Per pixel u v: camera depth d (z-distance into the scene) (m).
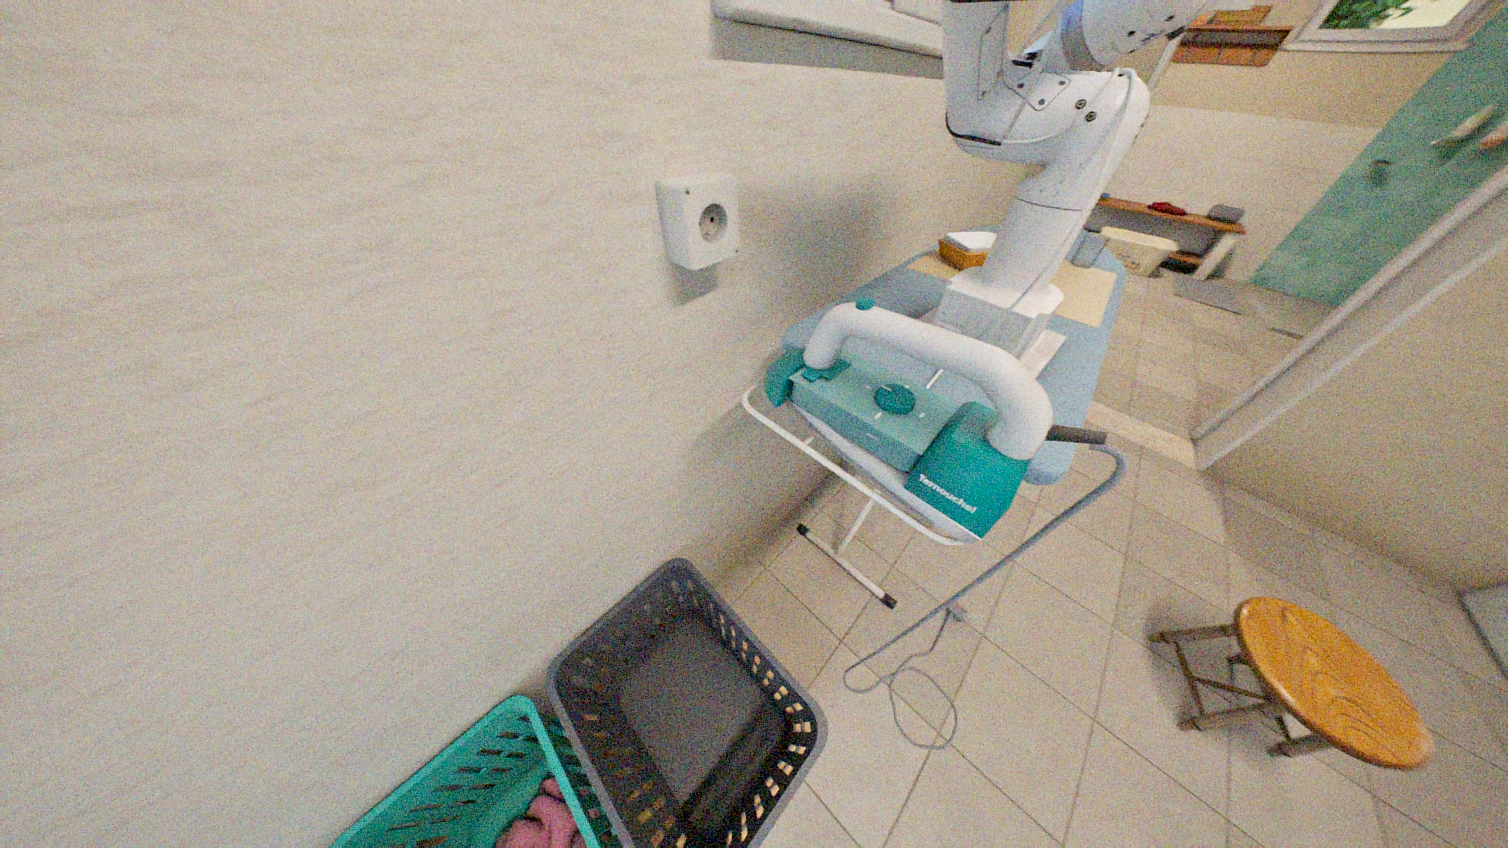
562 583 0.522
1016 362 0.234
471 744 0.507
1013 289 0.400
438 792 0.499
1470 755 0.682
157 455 0.182
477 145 0.226
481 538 0.380
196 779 0.268
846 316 0.302
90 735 0.206
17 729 0.181
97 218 0.136
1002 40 0.273
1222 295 2.615
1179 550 1.108
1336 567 1.032
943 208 0.886
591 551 0.535
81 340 0.147
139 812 0.246
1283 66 2.185
